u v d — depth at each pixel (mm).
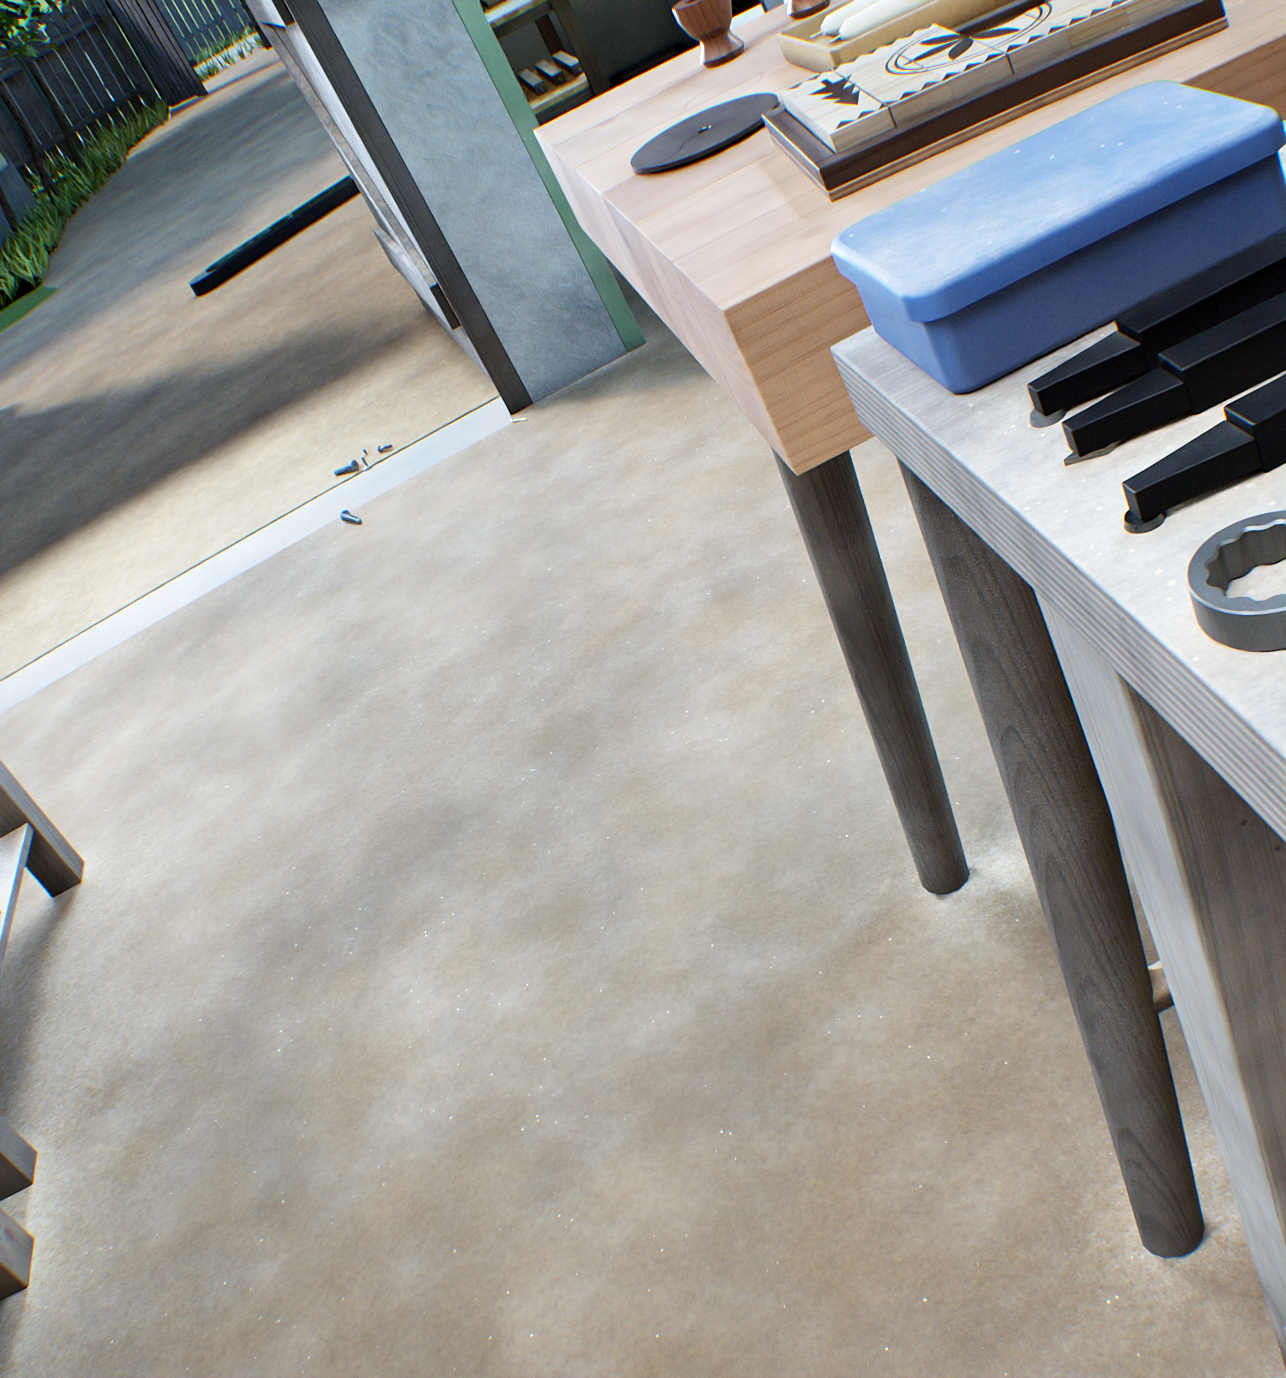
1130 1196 1118
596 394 3073
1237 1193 874
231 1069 1851
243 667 2787
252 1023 1907
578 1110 1546
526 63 5501
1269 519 360
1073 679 656
